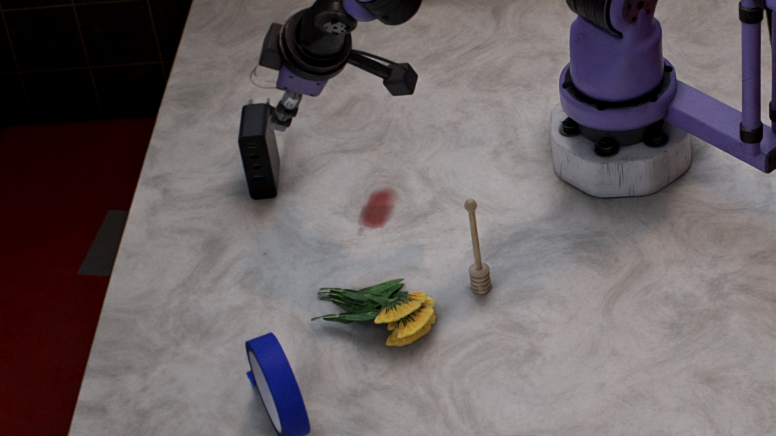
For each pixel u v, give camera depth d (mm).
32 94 2501
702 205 1837
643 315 1716
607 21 1741
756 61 1680
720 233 1802
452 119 1967
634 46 1770
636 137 1838
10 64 2465
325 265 1791
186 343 1712
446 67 2044
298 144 1946
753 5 1637
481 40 2082
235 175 1910
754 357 1666
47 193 2378
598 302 1733
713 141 1798
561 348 1686
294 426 1561
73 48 2451
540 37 2081
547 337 1699
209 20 2146
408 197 1867
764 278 1748
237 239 1828
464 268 1779
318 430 1617
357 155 1926
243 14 2152
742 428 1598
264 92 2024
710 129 1792
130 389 1666
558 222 1826
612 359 1672
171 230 1844
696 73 2013
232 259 1804
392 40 2091
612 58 1774
